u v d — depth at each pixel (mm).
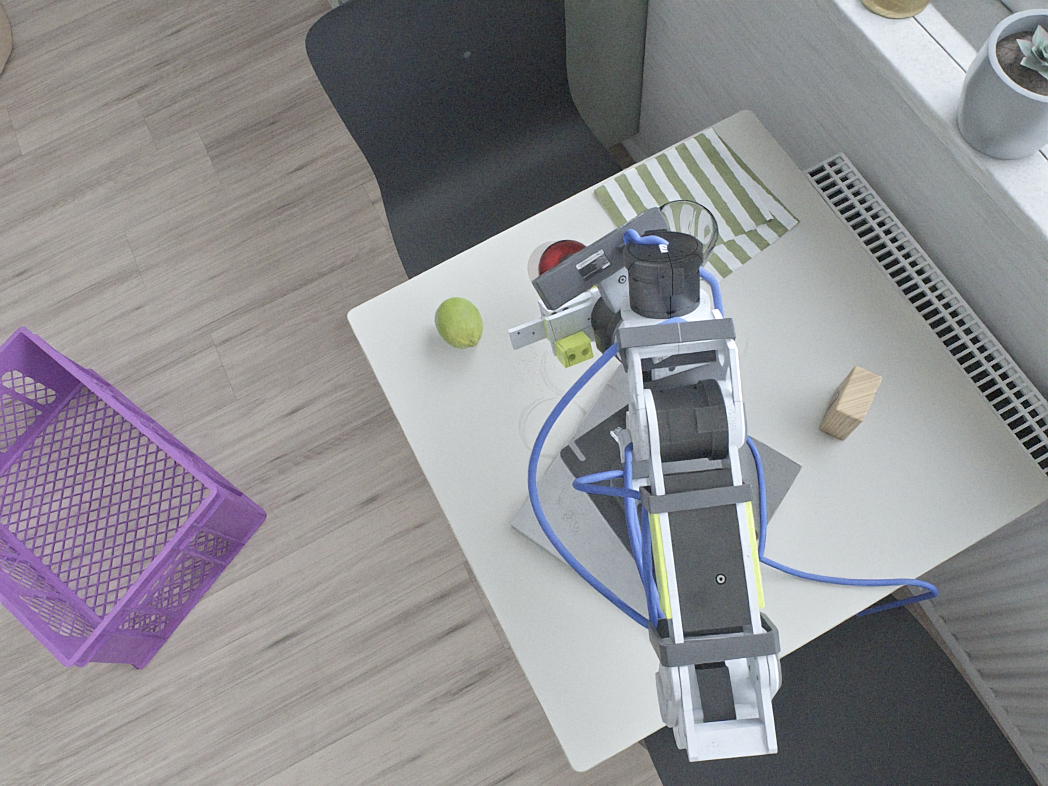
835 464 928
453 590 1658
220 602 1693
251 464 1793
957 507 899
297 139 2090
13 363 1699
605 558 904
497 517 943
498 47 1322
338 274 1940
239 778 1569
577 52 1543
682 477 598
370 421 1802
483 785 1527
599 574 898
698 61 1453
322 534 1723
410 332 1036
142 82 2207
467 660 1608
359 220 1987
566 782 1515
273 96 2147
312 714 1599
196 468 1552
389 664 1619
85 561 1750
